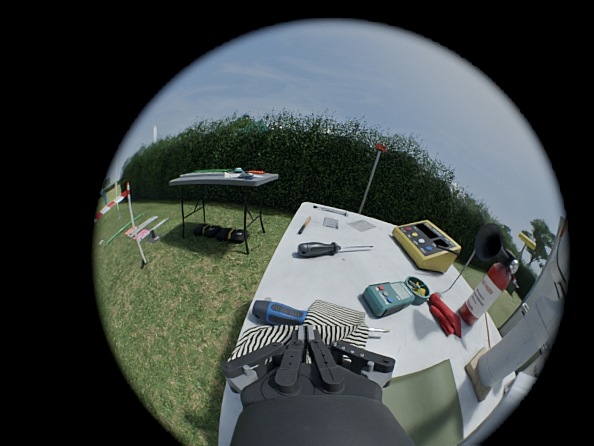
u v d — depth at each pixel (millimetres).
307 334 138
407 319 260
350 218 667
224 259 1233
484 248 213
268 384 62
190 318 658
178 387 268
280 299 235
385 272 379
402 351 199
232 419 66
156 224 1224
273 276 272
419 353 197
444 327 243
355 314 225
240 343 150
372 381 69
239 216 2019
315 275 306
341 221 603
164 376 249
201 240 1332
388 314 255
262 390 56
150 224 1160
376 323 240
